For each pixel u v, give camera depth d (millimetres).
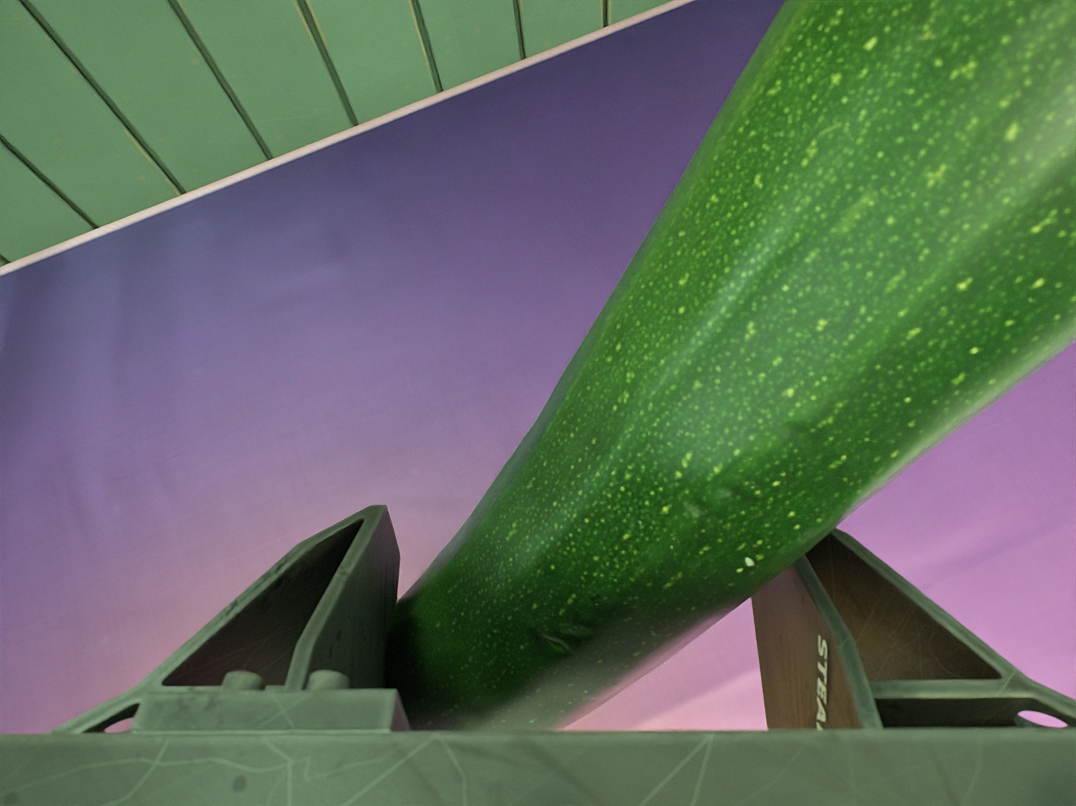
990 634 271
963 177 64
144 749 60
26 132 538
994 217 64
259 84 578
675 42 385
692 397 83
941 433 80
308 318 345
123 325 352
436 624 115
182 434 329
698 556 90
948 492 291
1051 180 62
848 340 73
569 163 363
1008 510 287
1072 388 301
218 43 537
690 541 89
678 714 271
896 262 69
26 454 333
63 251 371
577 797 56
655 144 363
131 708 98
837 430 78
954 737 58
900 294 70
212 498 317
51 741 61
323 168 376
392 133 380
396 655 122
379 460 317
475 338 334
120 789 58
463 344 333
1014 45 60
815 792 55
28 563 314
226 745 60
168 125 578
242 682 68
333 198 368
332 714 65
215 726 65
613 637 100
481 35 618
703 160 84
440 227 357
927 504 290
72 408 339
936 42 63
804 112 72
